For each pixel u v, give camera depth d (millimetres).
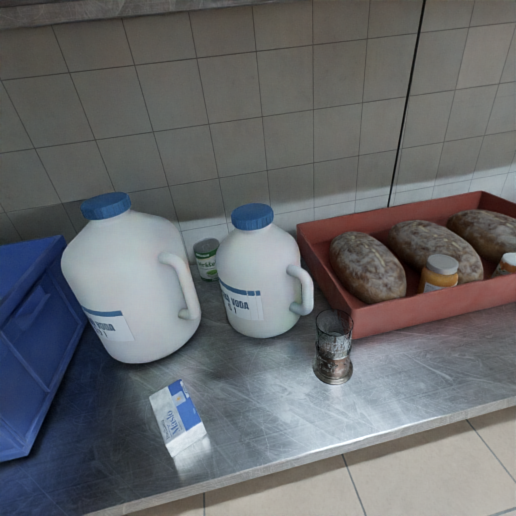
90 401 567
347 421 488
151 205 877
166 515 570
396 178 992
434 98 879
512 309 653
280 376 571
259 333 632
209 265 815
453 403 495
